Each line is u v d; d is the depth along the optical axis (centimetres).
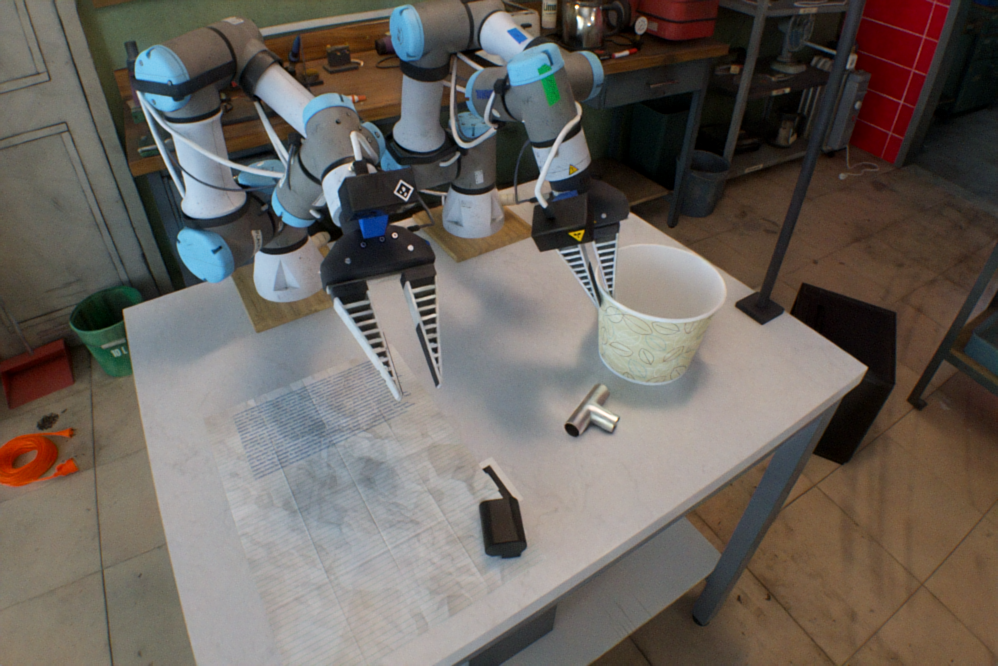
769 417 80.1
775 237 285.0
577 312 98.0
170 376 86.6
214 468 73.9
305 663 55.8
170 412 81.1
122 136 195.1
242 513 68.8
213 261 79.9
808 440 95.5
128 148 154.6
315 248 100.7
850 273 261.7
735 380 85.6
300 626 58.7
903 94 335.8
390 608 60.3
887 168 351.8
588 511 69.2
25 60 164.1
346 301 59.2
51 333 215.6
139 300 214.1
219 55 69.1
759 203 311.7
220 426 79.2
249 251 84.4
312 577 62.8
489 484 72.1
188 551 64.9
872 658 133.9
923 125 338.1
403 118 94.2
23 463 180.2
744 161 319.7
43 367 214.8
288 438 77.6
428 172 100.0
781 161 326.6
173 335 93.9
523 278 105.6
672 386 84.8
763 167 320.7
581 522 68.1
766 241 282.1
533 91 62.6
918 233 290.8
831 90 73.6
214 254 79.0
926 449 183.5
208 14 188.1
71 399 202.7
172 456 75.2
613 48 223.5
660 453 75.6
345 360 89.3
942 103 398.2
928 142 389.8
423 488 71.6
